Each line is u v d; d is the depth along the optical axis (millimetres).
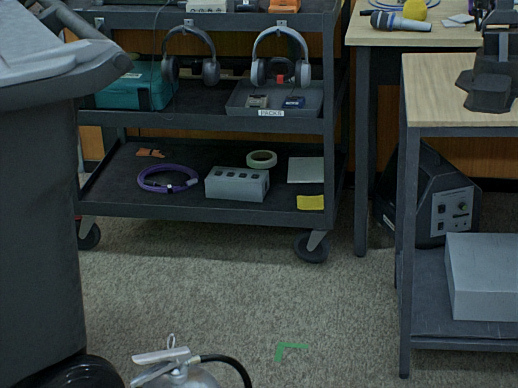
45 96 1801
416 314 2542
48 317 2106
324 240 3009
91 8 2854
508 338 2439
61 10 2120
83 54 1846
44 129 1880
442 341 2457
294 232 3256
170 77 2734
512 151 3366
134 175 3297
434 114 2178
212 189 3100
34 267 2024
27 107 1793
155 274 3056
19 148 1873
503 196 3417
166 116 2868
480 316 2494
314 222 2952
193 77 3186
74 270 2141
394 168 3184
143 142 3546
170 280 3019
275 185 3176
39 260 2025
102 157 3718
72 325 2182
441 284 2666
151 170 3287
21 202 1932
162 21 2717
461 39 2616
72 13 2084
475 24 2630
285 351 2660
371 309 2824
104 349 2710
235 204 3069
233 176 3099
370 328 2739
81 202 3090
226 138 3566
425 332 2469
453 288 2508
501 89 2154
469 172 3439
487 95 2157
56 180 1948
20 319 2065
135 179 3268
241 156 3395
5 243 1959
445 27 2706
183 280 3016
